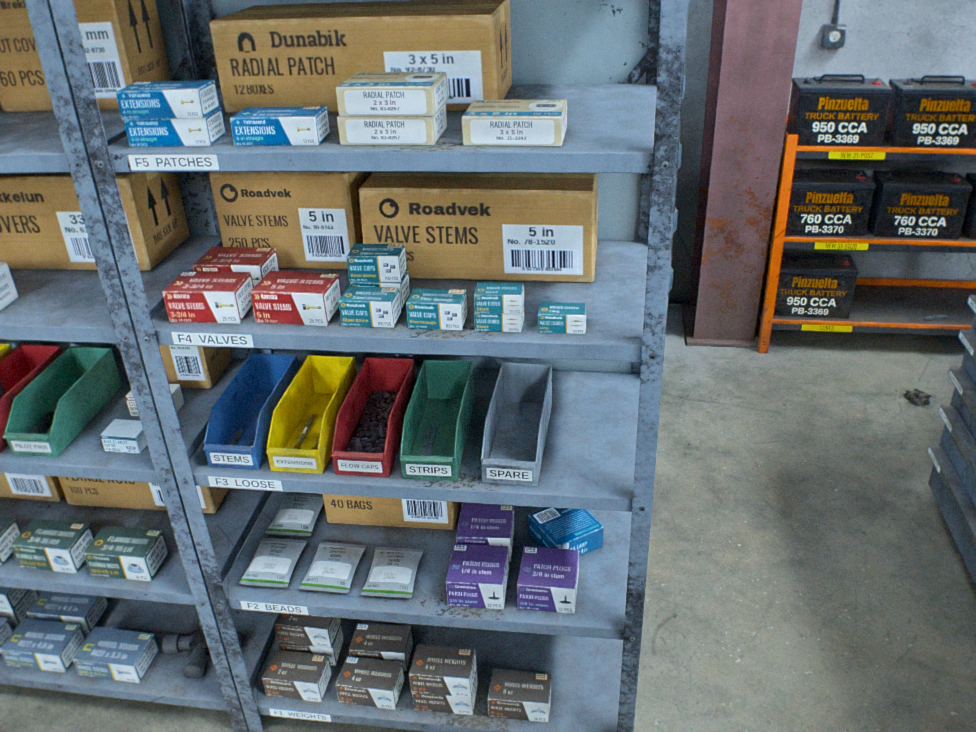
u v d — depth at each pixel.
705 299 3.543
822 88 3.074
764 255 3.393
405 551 1.939
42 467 1.724
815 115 3.127
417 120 1.292
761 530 2.641
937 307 3.574
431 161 1.290
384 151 1.293
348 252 1.684
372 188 1.578
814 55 3.366
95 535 2.036
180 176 1.863
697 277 3.847
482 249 1.604
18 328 1.553
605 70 1.633
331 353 2.044
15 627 2.262
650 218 1.282
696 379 3.415
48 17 1.245
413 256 1.630
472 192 1.551
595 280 1.621
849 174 3.327
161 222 1.771
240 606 1.854
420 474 1.627
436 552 1.950
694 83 3.485
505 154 1.269
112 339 1.537
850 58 3.353
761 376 3.417
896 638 2.252
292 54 1.467
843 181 3.259
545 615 1.774
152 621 2.271
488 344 1.438
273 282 1.518
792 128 3.205
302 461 1.650
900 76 3.360
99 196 1.394
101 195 1.384
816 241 3.304
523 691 1.964
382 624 2.240
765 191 3.239
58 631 2.169
